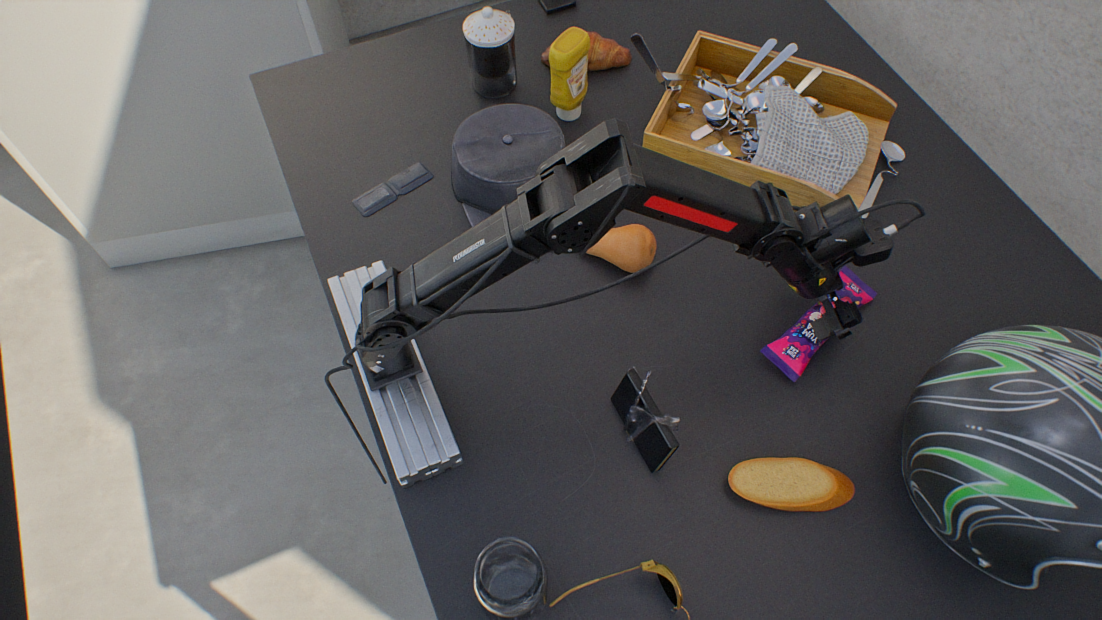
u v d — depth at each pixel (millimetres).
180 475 1881
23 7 1521
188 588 1743
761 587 889
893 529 923
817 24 1397
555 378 1029
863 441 981
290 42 1708
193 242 2183
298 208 1182
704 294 1097
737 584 890
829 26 1394
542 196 777
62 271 2196
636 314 1080
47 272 2194
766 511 934
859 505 938
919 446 844
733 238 848
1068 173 1240
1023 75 1250
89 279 2181
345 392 1994
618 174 722
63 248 2238
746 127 1194
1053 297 1092
